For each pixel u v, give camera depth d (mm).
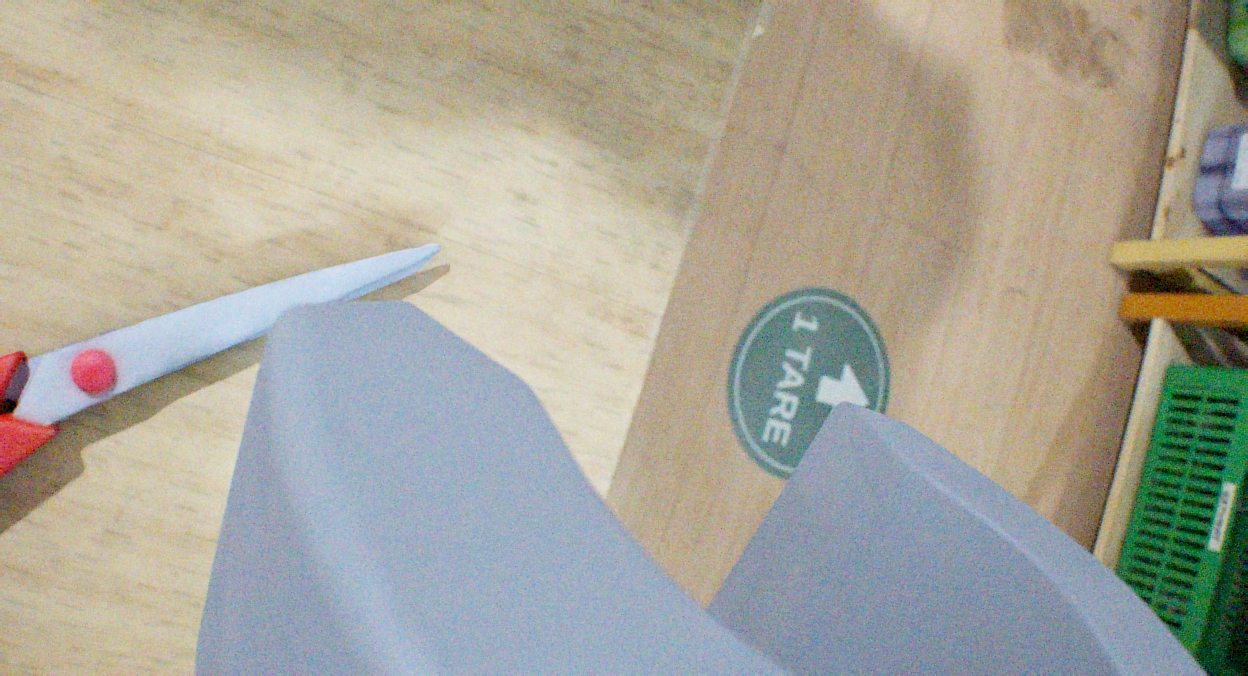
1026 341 1501
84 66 217
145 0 222
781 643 129
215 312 225
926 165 1406
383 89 247
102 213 221
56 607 219
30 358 211
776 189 1306
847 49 1345
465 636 55
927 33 1402
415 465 71
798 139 1317
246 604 75
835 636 120
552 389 268
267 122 236
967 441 1458
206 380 232
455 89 254
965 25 1432
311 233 241
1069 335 1541
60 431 219
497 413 85
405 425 77
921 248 1407
